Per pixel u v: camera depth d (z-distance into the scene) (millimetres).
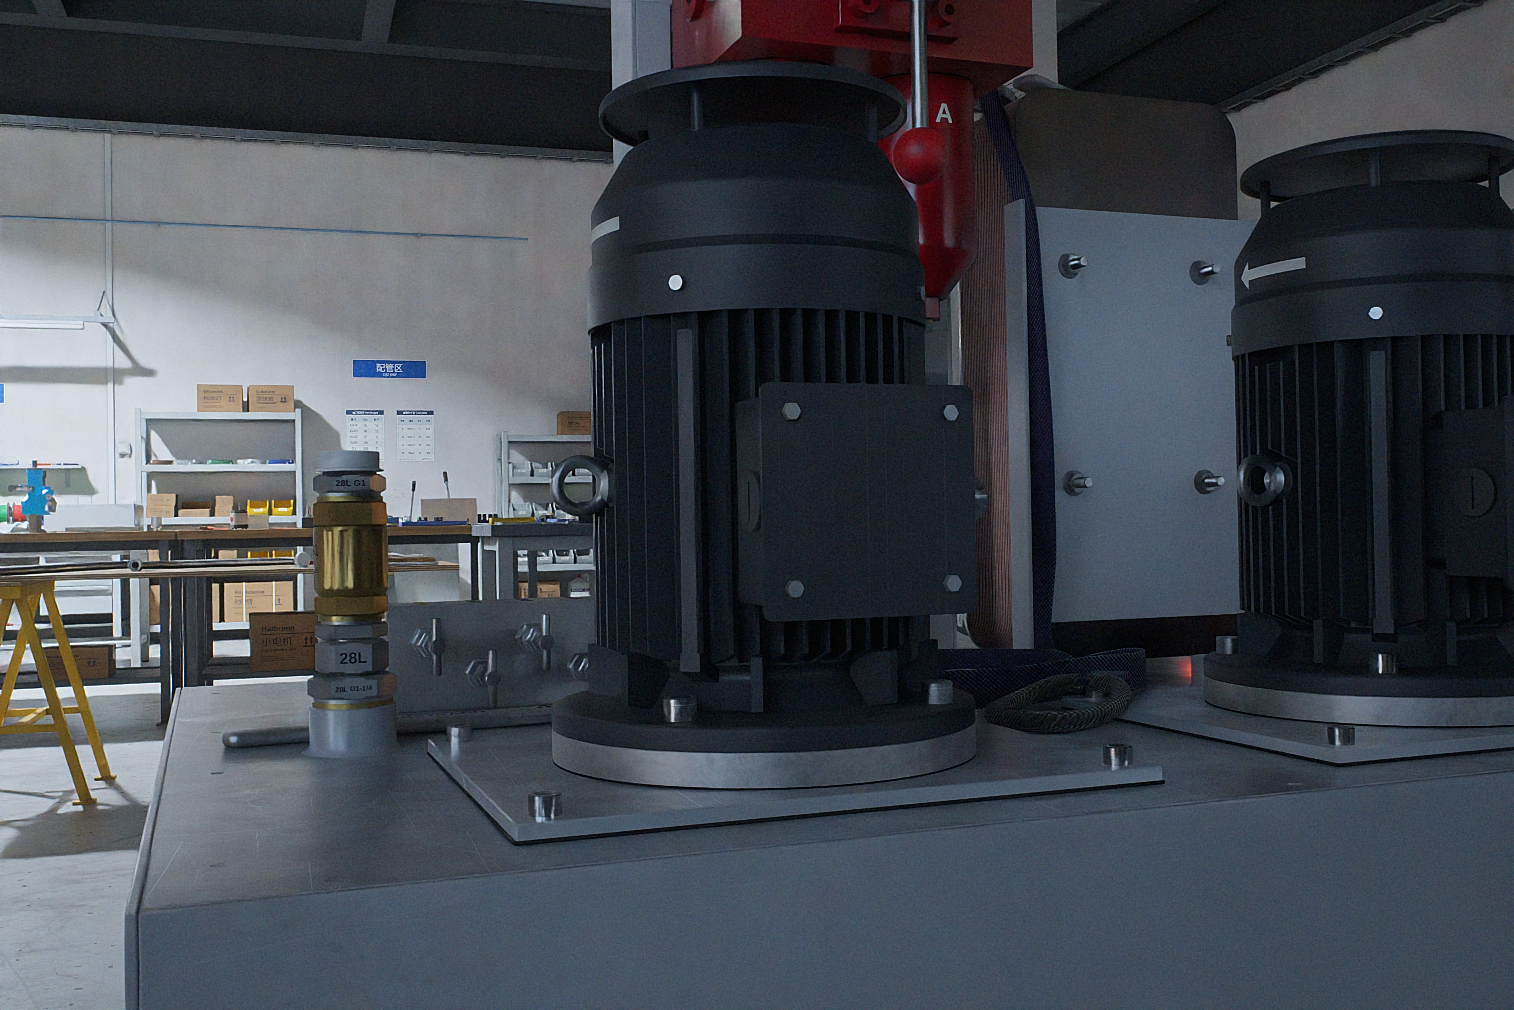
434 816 736
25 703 7232
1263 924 747
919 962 677
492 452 12170
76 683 4937
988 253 1372
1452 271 937
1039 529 1303
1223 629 1394
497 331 12201
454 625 1162
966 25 1119
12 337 11071
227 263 11554
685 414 779
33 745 5794
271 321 11648
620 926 627
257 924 575
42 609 10384
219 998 570
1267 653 1029
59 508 8739
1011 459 1309
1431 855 787
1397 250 941
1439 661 938
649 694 800
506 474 11730
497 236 12215
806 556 705
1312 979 757
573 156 12243
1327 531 965
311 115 11771
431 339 12032
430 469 12011
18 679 6539
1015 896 696
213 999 569
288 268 11696
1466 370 945
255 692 1311
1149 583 1358
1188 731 960
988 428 1376
